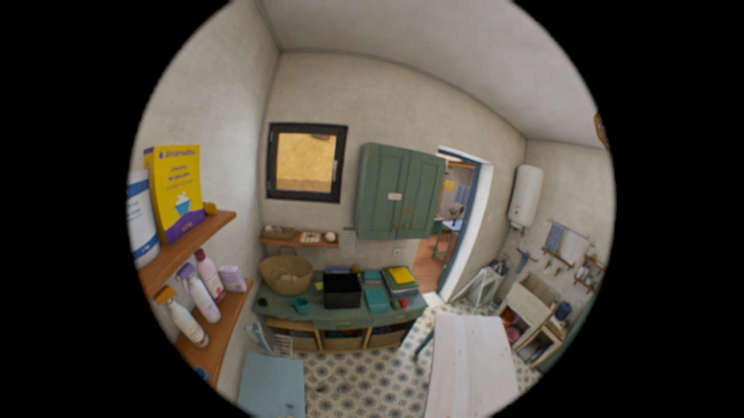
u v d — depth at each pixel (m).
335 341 1.051
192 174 0.255
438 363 0.621
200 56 0.147
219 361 0.138
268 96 0.843
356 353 1.195
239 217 0.754
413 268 2.947
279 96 0.869
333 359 1.073
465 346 0.715
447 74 0.956
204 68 0.203
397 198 1.012
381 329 1.431
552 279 0.958
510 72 0.561
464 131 1.271
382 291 1.204
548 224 1.211
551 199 1.186
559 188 1.051
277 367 0.422
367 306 1.027
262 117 0.873
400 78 1.019
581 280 0.472
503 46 0.376
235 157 0.652
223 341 0.211
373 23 0.525
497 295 1.841
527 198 1.345
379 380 0.877
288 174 6.355
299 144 6.116
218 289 0.353
